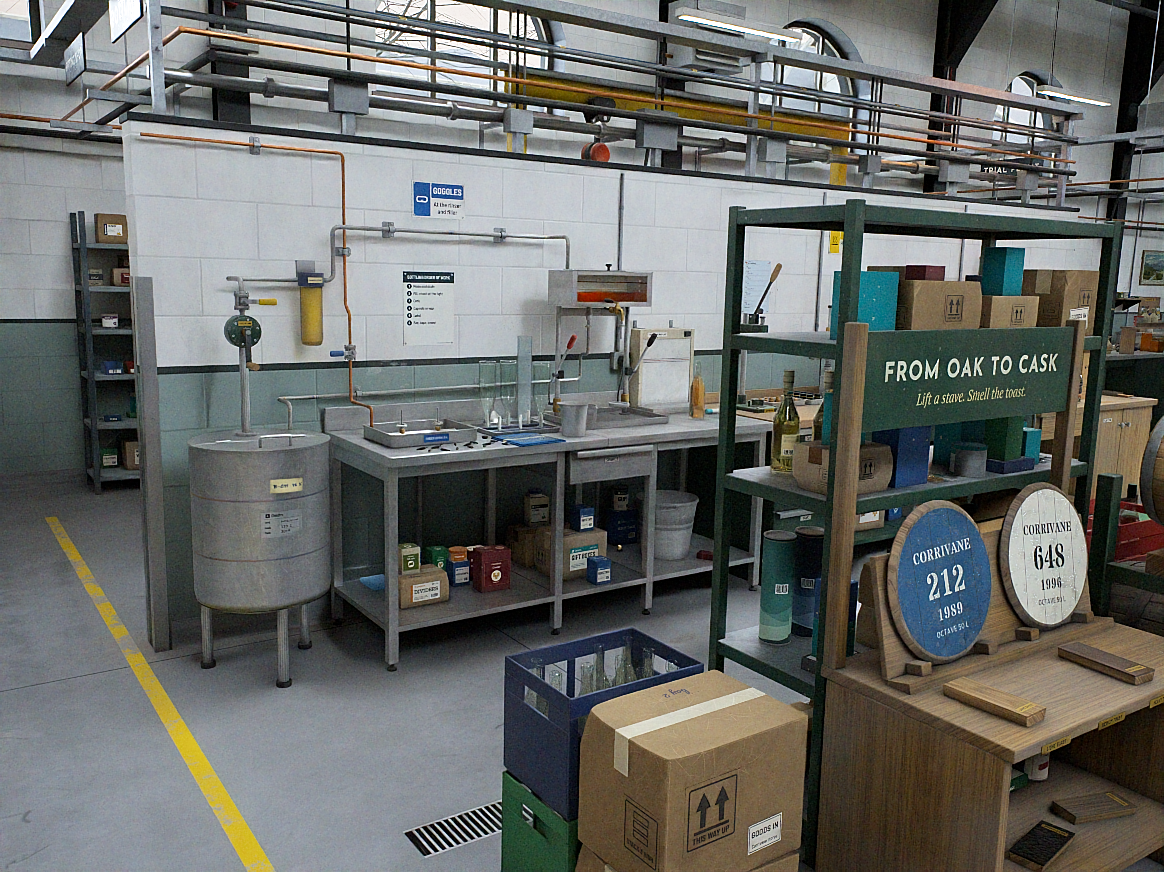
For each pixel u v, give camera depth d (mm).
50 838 2723
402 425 4021
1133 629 2755
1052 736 2100
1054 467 2882
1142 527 3592
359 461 3988
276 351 4105
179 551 4003
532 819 2857
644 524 4527
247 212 3960
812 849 2655
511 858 2509
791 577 2863
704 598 4834
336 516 4275
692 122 5151
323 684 3740
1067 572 2725
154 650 4020
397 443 3876
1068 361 2810
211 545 3595
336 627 4330
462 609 4065
